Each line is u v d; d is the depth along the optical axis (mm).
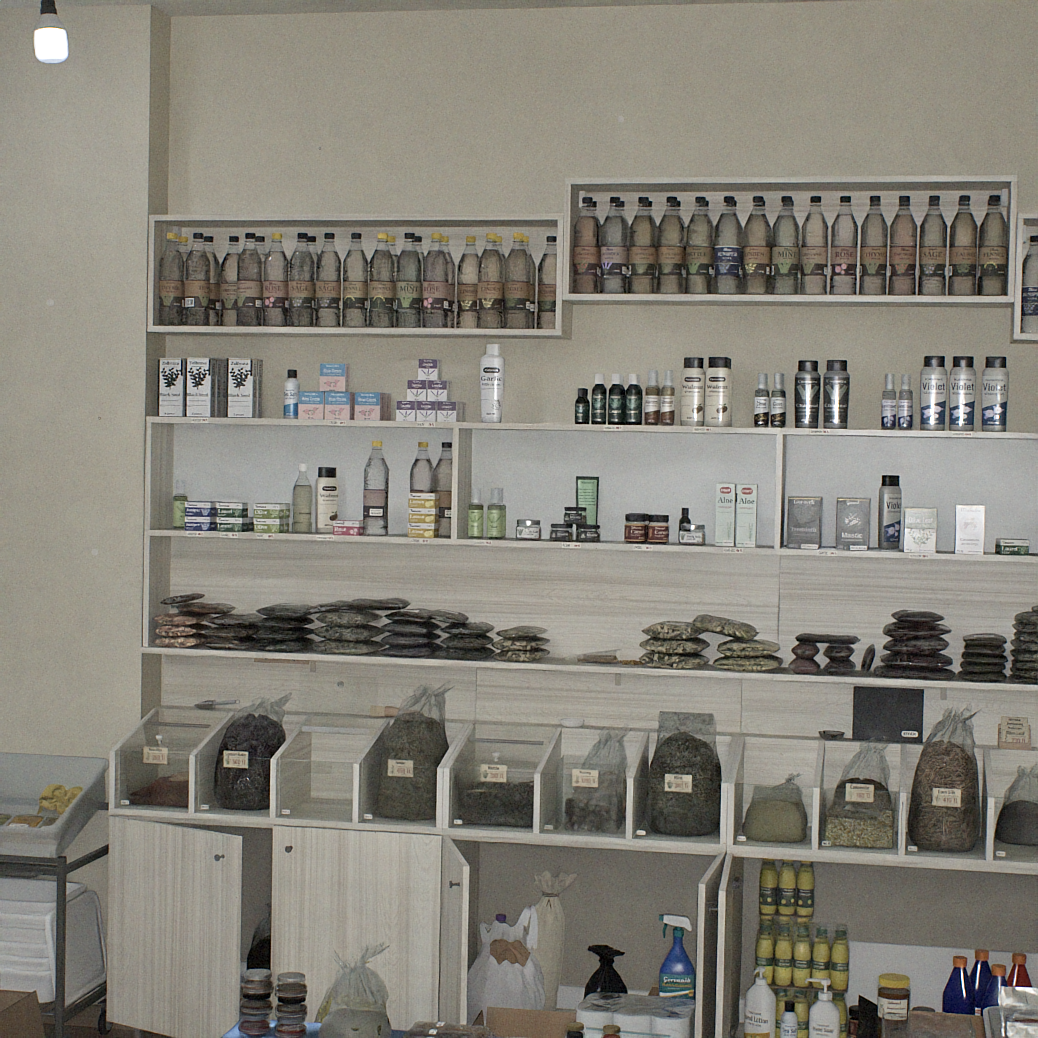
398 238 6050
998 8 5689
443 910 5583
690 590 5898
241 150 6148
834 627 5818
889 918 5822
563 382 5971
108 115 6050
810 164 5807
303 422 5928
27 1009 5095
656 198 5891
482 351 6017
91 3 6015
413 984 5656
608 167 5924
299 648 5961
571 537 5822
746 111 5839
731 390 5753
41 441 6126
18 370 6134
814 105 5800
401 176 6050
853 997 5819
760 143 5834
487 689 6029
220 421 5979
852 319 5797
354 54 6067
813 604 5828
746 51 5833
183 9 6072
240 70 6140
